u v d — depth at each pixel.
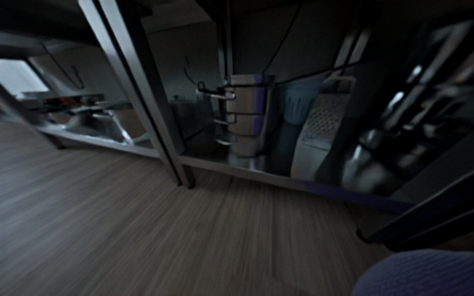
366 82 0.616
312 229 0.336
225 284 0.248
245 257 0.286
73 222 0.367
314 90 0.458
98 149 0.783
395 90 0.423
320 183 0.251
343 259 0.279
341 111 0.311
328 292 0.236
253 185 0.484
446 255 0.180
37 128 0.678
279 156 0.345
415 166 0.294
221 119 0.325
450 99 0.367
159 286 0.247
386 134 0.467
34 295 0.240
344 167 0.296
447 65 0.345
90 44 0.880
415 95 0.403
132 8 0.205
